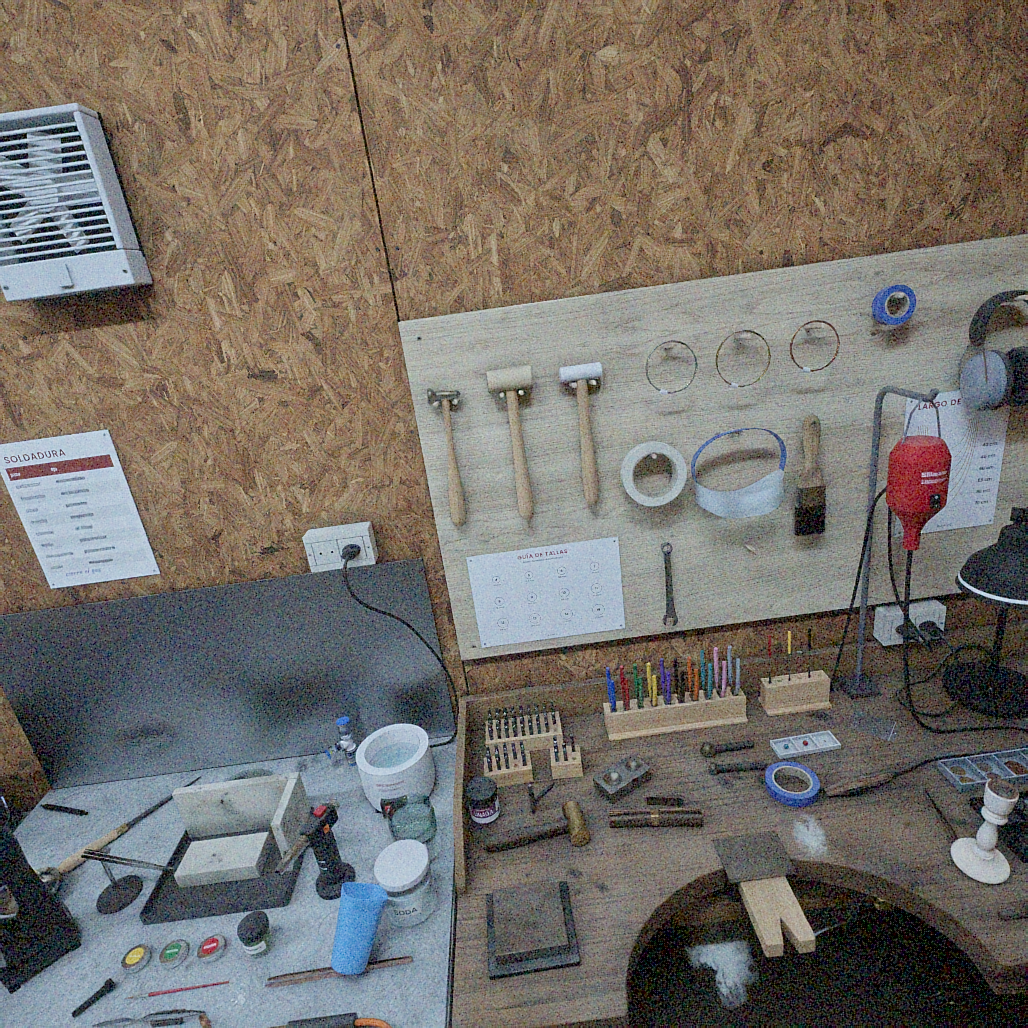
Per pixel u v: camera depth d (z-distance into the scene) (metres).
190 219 0.998
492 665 1.308
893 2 0.935
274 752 1.356
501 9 0.918
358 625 1.256
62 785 1.363
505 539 1.191
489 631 1.256
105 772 1.356
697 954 1.096
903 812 1.014
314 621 1.249
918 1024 0.958
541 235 1.026
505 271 1.043
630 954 0.864
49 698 1.286
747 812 1.053
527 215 1.015
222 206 0.993
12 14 0.897
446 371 1.078
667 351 1.081
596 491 1.133
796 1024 0.979
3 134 0.897
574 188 1.004
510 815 1.113
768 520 1.199
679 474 1.111
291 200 0.994
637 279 1.056
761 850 0.980
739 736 1.218
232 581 1.218
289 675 1.290
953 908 0.864
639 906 0.925
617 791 1.104
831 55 0.955
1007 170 1.020
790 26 0.940
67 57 0.918
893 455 1.005
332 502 1.171
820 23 0.940
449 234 1.020
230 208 0.994
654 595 1.245
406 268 1.035
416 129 0.967
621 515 1.183
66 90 0.932
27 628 1.229
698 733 1.241
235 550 1.196
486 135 0.973
